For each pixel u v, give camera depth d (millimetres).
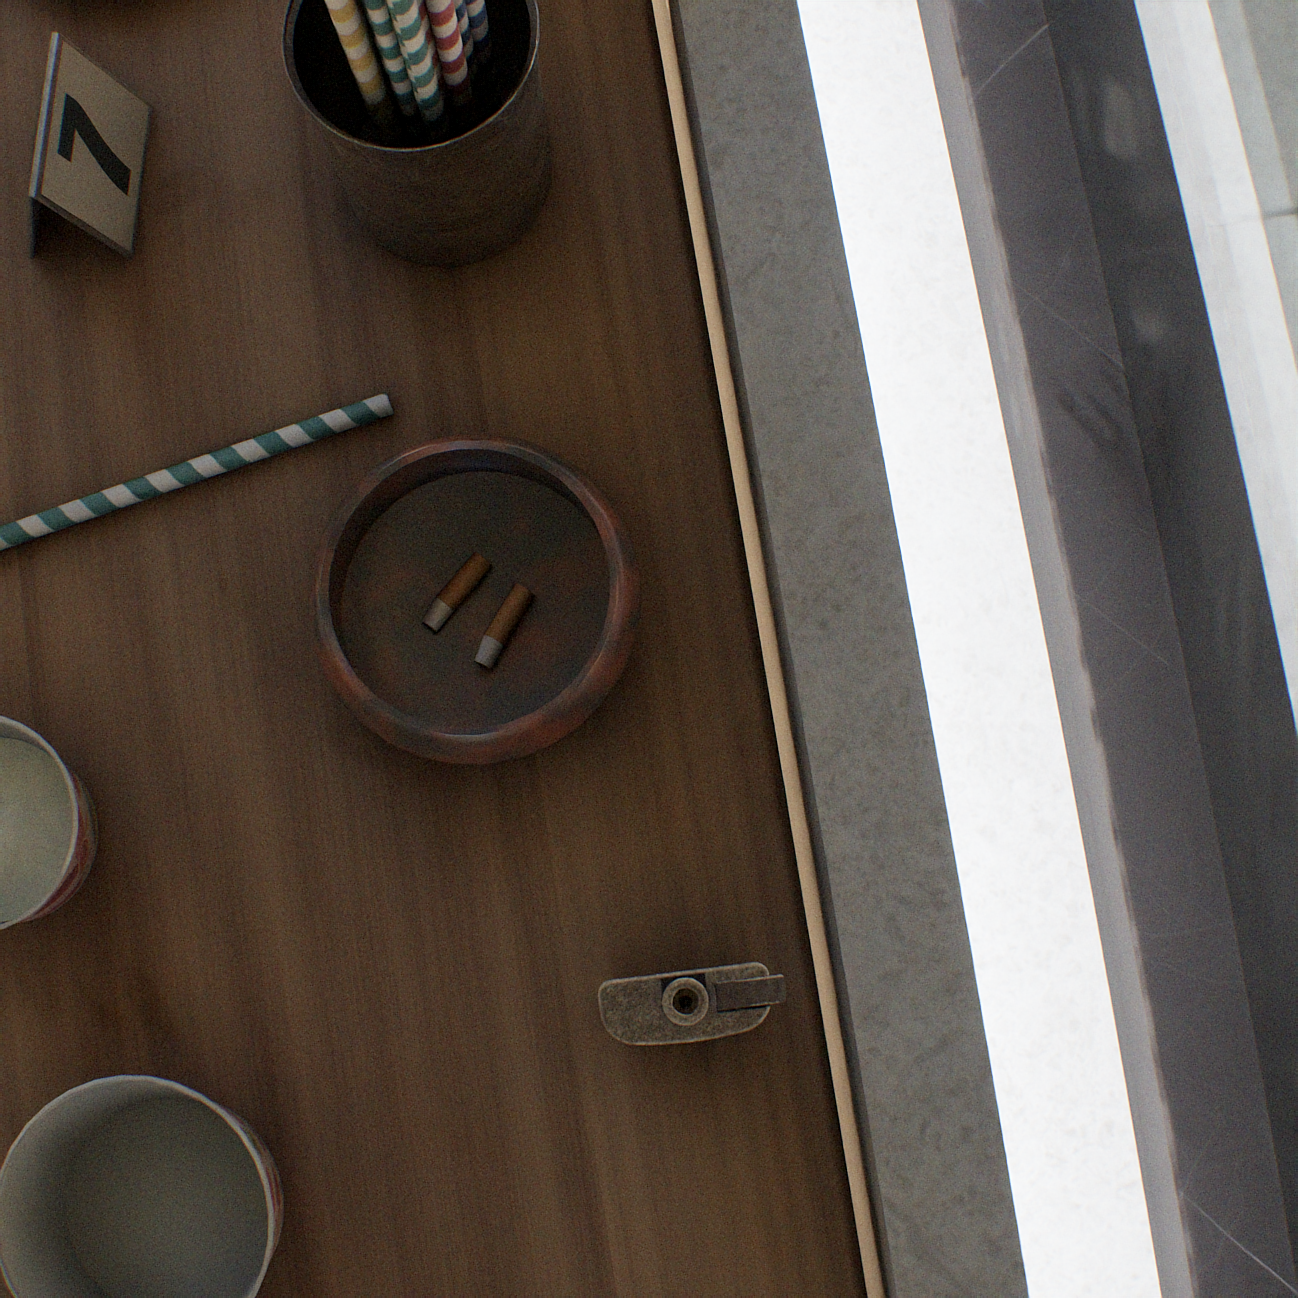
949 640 663
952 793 654
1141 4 542
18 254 725
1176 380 571
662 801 686
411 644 690
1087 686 610
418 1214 662
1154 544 617
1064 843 650
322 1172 665
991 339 671
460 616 691
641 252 721
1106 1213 629
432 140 644
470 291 719
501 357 715
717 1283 657
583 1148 666
